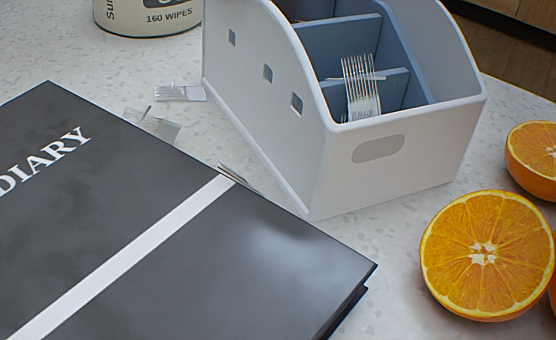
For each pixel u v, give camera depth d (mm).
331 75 318
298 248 267
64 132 343
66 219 289
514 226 240
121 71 433
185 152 357
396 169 298
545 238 227
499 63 1860
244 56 330
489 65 1848
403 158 292
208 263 264
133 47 461
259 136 345
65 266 267
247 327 238
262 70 312
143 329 240
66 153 328
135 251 271
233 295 250
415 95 293
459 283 247
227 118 381
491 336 248
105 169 315
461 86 294
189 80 418
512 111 380
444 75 305
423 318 259
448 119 280
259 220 281
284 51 279
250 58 322
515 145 310
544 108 383
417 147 289
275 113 313
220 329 238
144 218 286
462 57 285
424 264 263
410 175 306
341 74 320
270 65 300
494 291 235
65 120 352
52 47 471
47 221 289
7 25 513
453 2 2133
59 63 449
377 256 289
